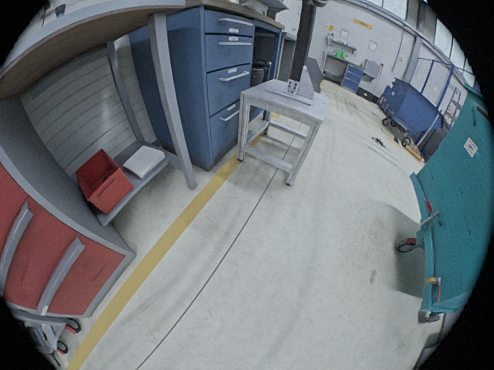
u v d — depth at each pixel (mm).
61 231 226
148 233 675
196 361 314
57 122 351
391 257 567
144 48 457
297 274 584
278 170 982
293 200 840
